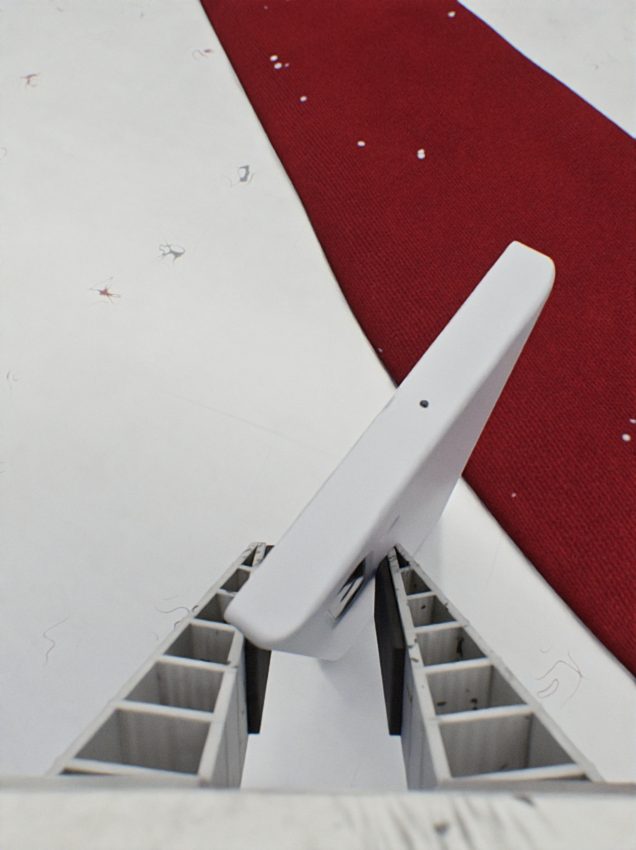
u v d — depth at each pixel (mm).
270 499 240
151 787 59
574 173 287
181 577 230
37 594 232
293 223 299
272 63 336
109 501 245
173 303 284
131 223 307
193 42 363
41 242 306
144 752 75
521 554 224
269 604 74
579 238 271
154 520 241
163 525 239
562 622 213
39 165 330
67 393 268
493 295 90
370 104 317
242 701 86
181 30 369
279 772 201
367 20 345
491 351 86
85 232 307
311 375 263
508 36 344
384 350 259
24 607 230
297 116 318
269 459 248
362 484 79
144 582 231
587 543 216
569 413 236
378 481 79
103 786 59
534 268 92
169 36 367
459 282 265
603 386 240
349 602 113
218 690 81
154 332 278
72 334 281
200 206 309
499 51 327
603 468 226
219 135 329
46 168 328
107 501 245
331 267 282
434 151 300
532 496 225
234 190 311
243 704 87
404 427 82
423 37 335
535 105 308
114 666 219
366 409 254
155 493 245
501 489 228
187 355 272
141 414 261
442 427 82
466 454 146
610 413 235
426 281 267
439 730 71
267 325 275
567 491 224
